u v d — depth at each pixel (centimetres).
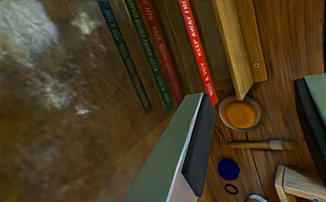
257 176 41.7
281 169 35.9
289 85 30.4
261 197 43.0
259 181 42.0
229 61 25.9
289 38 27.9
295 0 26.3
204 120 5.7
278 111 33.1
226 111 36.7
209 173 50.2
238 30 29.2
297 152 34.4
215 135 40.4
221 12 24.5
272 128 35.0
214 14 24.5
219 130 42.2
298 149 34.1
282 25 27.8
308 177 33.1
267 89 32.5
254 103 34.5
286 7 26.9
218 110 40.0
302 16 26.5
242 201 47.6
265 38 29.5
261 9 28.3
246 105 34.1
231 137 41.1
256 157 39.7
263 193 42.9
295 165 35.7
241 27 30.1
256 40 29.7
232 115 36.5
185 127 5.4
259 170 40.6
